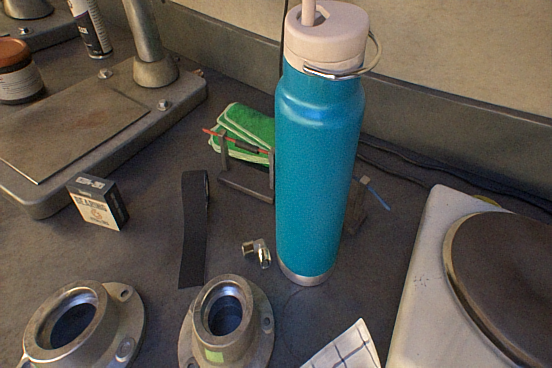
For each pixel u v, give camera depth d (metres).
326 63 0.225
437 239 0.356
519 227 0.350
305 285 0.378
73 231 0.432
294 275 0.372
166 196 0.474
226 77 0.710
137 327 0.340
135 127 0.532
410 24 0.478
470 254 0.326
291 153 0.272
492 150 0.483
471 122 0.478
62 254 0.410
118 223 0.427
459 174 0.505
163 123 0.563
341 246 0.420
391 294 0.378
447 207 0.387
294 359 0.330
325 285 0.383
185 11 0.692
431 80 0.499
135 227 0.437
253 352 0.319
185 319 0.345
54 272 0.395
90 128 0.521
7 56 0.573
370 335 0.347
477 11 0.433
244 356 0.312
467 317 0.298
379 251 0.416
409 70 0.509
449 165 0.528
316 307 0.365
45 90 0.645
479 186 0.493
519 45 0.428
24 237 0.427
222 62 0.702
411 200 0.476
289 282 0.384
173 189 0.483
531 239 0.341
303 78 0.236
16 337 0.349
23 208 0.436
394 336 0.305
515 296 0.300
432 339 0.287
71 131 0.515
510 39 0.430
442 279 0.325
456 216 0.378
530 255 0.328
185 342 0.329
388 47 0.509
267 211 0.457
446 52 0.471
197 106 0.632
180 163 0.522
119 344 0.327
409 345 0.283
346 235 0.432
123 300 0.356
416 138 0.534
